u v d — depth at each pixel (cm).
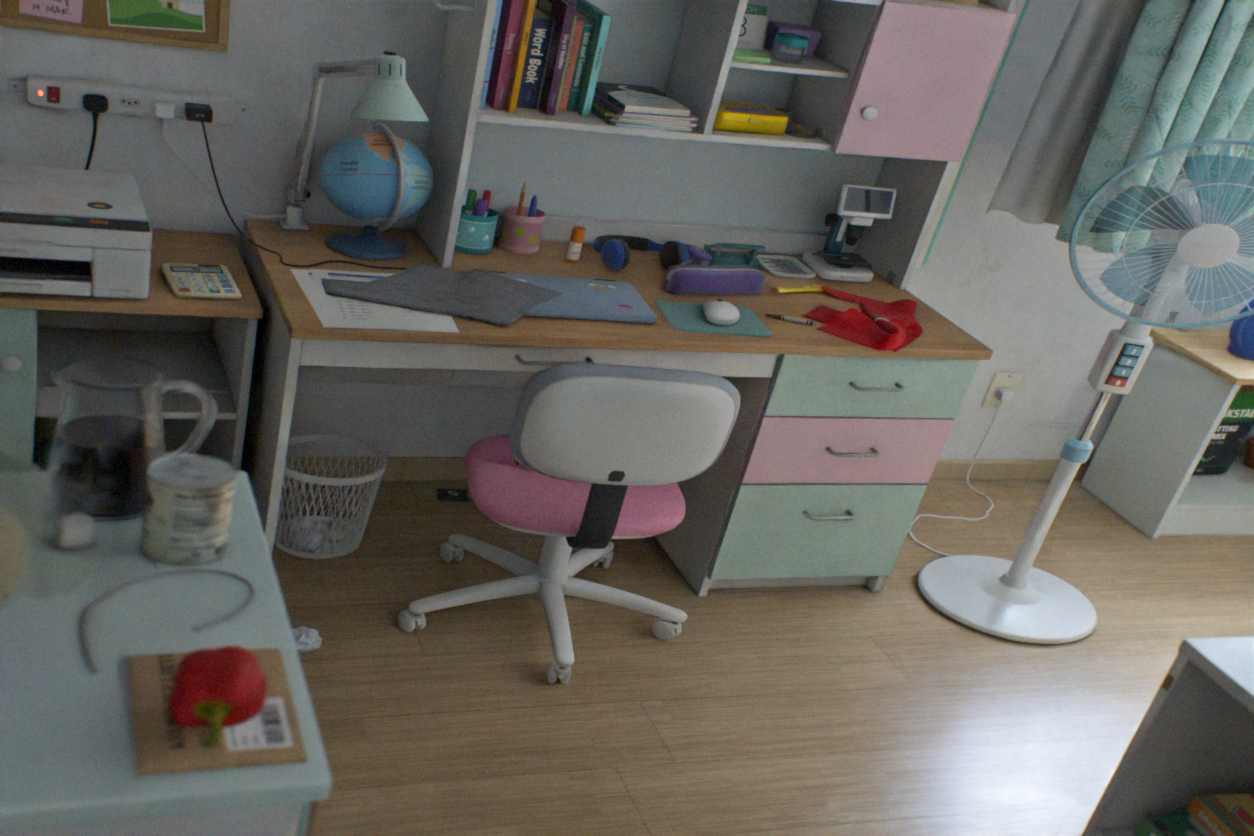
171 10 278.2
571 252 310.5
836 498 316.8
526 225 308.3
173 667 141.0
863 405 303.9
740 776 269.3
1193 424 376.6
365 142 283.3
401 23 292.1
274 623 150.6
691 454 259.9
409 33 293.6
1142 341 305.9
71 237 254.1
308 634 281.6
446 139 293.4
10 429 271.3
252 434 295.7
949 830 265.5
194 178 298.2
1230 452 404.0
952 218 355.1
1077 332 387.0
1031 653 325.8
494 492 276.4
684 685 292.5
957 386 308.0
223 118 289.5
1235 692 185.6
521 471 286.7
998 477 408.0
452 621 300.3
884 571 333.8
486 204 303.7
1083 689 315.9
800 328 296.9
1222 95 307.7
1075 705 309.7
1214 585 370.7
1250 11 296.7
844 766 277.1
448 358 270.7
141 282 261.9
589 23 286.4
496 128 306.8
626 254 307.9
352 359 265.3
